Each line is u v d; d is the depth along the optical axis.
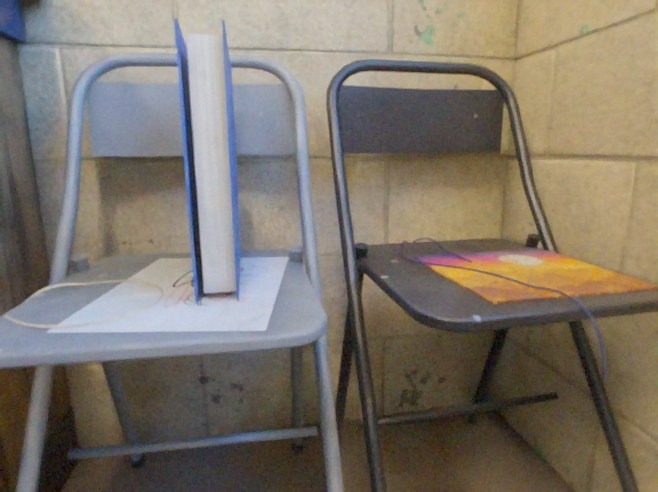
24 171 0.727
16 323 0.427
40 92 0.754
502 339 0.861
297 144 0.710
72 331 0.406
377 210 0.914
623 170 0.655
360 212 0.908
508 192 0.950
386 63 0.772
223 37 0.426
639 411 0.646
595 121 0.703
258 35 0.800
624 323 0.666
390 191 0.911
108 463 0.874
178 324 0.422
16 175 0.701
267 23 0.798
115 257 0.705
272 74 0.819
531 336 0.894
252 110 0.748
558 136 0.789
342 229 0.681
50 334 0.400
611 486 0.703
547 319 0.449
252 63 0.731
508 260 0.653
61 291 0.529
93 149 0.715
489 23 0.874
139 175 0.813
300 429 0.654
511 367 0.969
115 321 0.430
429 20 0.851
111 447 0.615
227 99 0.439
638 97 0.623
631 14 0.627
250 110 0.748
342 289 0.937
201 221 0.467
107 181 0.805
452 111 0.824
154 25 0.765
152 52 0.774
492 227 0.972
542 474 0.833
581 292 0.500
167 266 0.644
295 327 0.413
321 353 0.604
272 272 0.606
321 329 0.421
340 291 0.937
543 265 0.622
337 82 0.744
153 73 0.781
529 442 0.915
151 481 0.825
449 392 1.044
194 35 0.428
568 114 0.762
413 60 0.862
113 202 0.815
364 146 0.795
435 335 1.006
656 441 0.622
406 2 0.836
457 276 0.570
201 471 0.851
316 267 0.649
